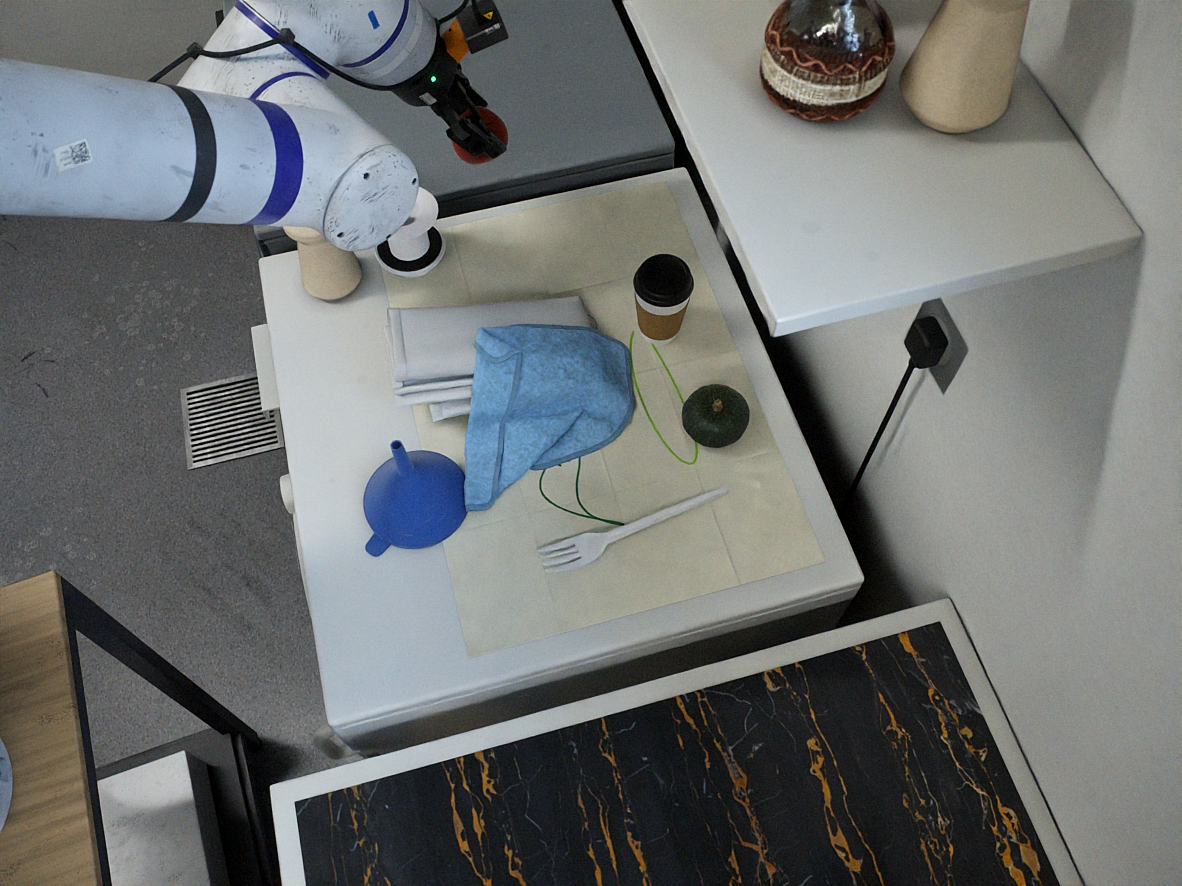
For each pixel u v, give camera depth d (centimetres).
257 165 75.9
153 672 137.2
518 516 109.3
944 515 102.1
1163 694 73.7
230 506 204.1
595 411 115.2
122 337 224.6
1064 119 69.4
